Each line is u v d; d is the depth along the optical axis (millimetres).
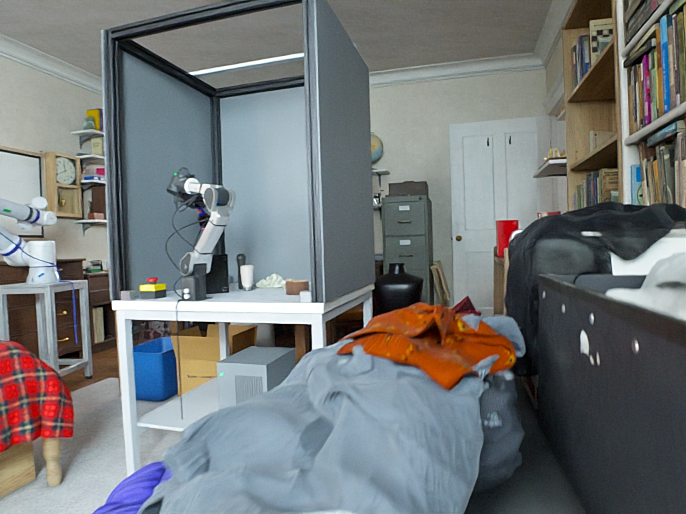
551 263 587
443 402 389
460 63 4324
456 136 4271
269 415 432
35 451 1943
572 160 2246
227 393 1717
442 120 4491
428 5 3257
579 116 2228
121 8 3126
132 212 1771
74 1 2993
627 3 1413
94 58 3928
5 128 3533
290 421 430
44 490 1614
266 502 348
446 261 4536
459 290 4322
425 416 358
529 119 4072
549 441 502
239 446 410
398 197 3976
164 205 1961
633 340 284
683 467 221
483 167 4221
